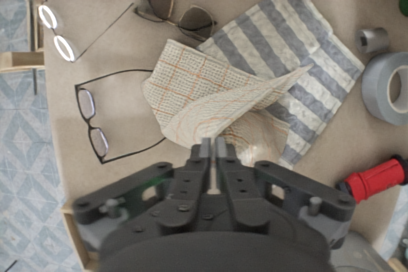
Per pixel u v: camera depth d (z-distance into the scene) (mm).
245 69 393
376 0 354
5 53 383
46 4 374
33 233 1561
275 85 252
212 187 453
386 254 1519
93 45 394
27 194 1465
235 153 157
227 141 204
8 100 1293
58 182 1422
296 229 81
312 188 105
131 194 109
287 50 376
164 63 372
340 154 430
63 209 431
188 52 375
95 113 407
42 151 1371
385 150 425
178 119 334
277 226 84
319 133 415
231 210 89
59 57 399
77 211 90
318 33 363
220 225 86
